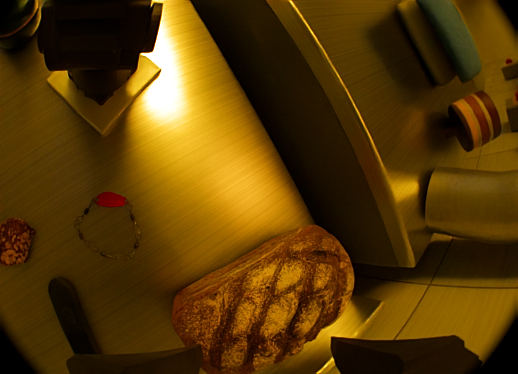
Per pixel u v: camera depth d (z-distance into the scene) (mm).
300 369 249
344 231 341
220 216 271
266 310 176
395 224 264
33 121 190
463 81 310
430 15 286
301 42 244
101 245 212
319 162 316
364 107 249
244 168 291
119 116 236
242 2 269
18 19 138
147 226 236
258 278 189
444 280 269
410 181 274
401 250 272
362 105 248
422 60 360
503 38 1040
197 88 278
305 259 208
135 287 221
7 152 173
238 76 351
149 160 245
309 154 323
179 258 246
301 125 309
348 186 297
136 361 77
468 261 264
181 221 252
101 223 216
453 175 260
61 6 80
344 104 246
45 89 198
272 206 301
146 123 248
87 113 212
